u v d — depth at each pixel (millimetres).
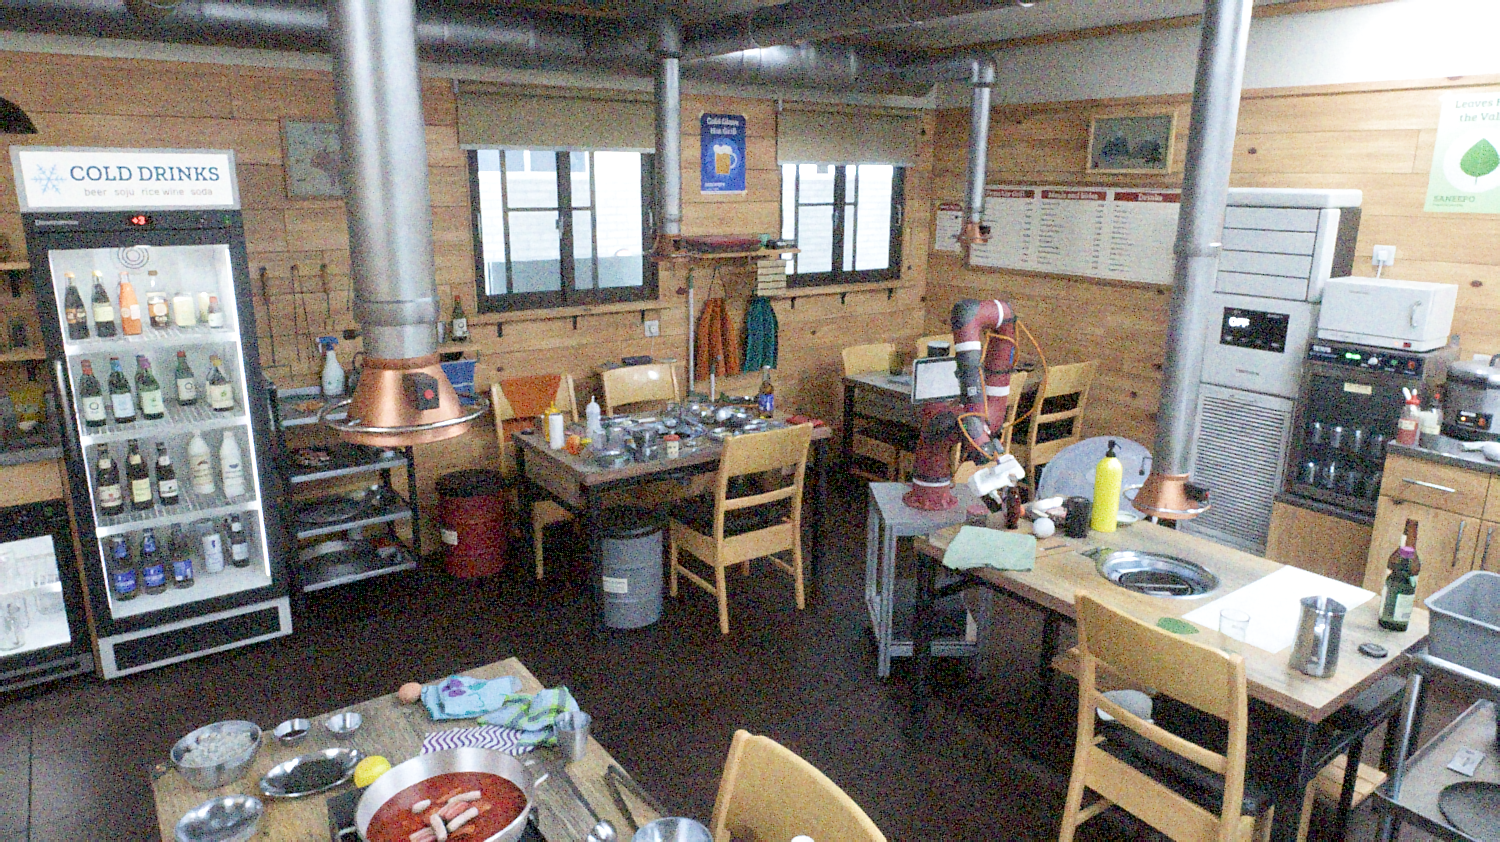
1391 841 2618
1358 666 2221
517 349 4762
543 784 1772
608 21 4060
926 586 2990
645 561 3846
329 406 1359
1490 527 3362
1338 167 4252
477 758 1603
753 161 5361
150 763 3006
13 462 3197
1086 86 5212
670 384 5032
